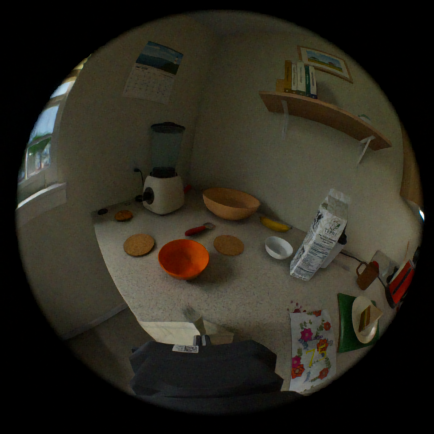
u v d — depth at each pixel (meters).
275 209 0.637
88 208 0.370
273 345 0.127
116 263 0.234
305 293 0.240
